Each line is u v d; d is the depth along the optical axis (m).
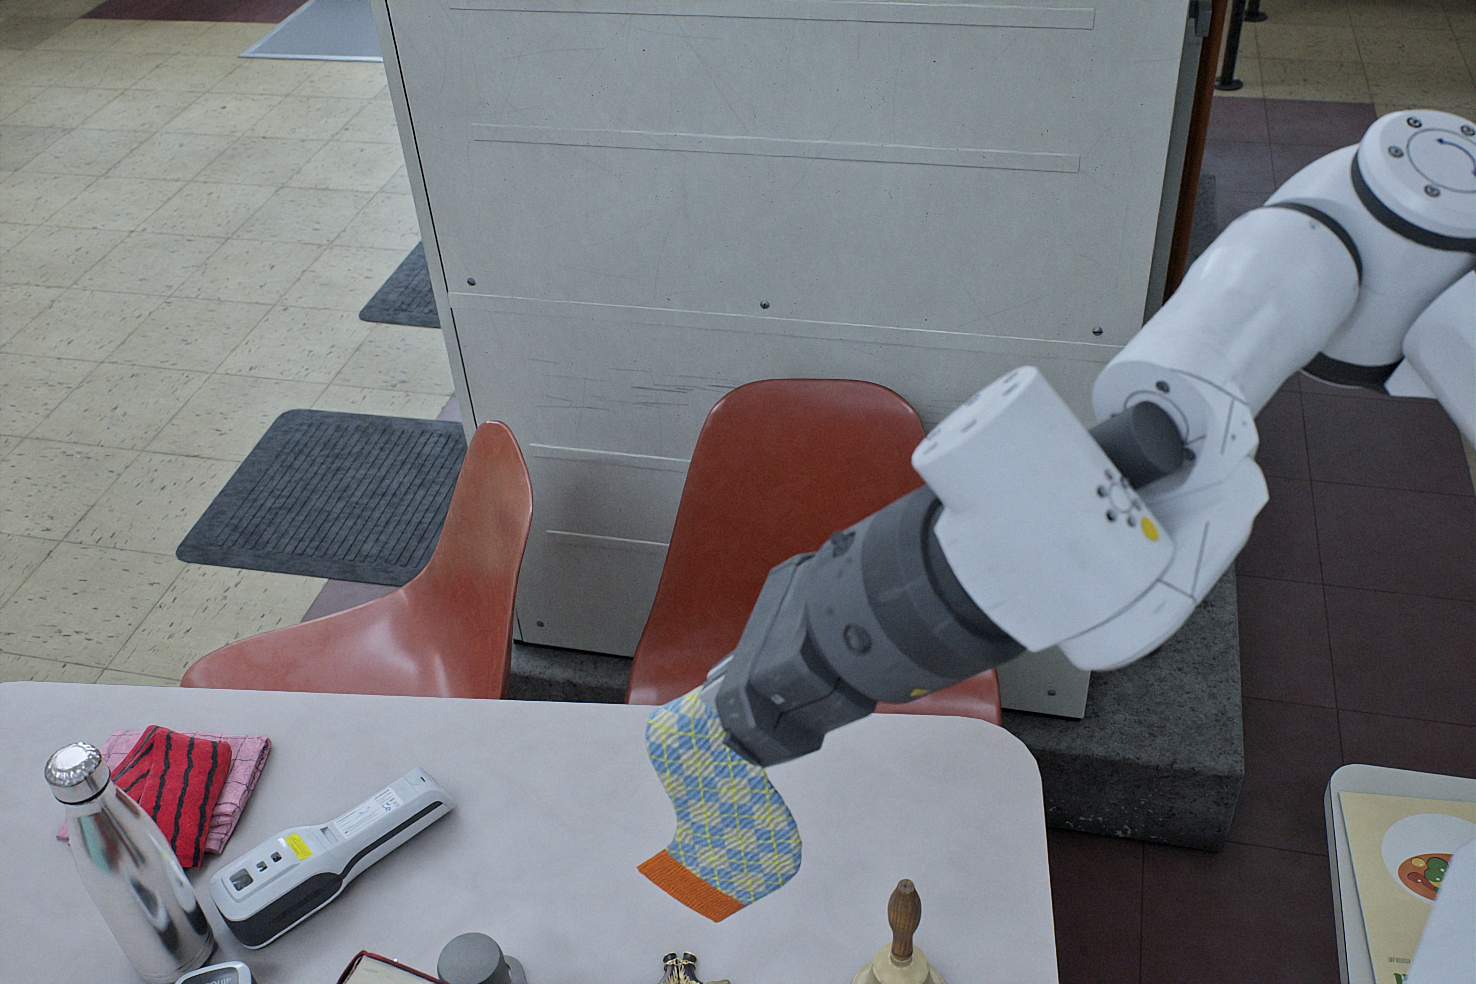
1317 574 2.539
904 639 0.615
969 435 0.556
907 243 1.624
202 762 1.311
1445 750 2.211
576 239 1.730
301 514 2.840
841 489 1.729
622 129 1.619
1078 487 0.559
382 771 1.349
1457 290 0.655
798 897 1.212
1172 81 1.432
